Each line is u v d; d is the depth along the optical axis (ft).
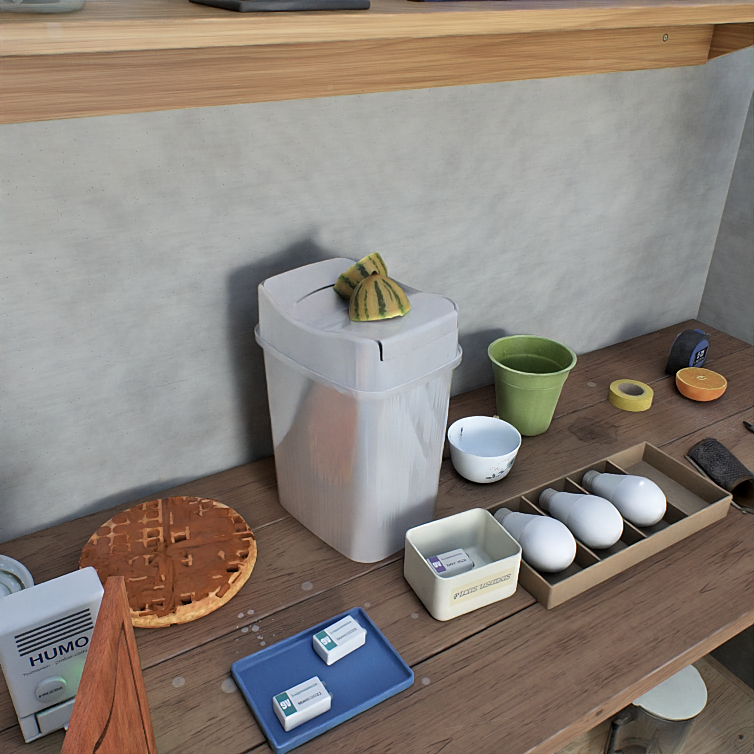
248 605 2.550
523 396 3.321
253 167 2.714
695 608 2.580
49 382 2.650
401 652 2.394
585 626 2.501
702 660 4.906
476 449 3.303
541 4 2.488
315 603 2.564
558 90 3.316
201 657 2.361
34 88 2.188
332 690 2.255
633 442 3.441
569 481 3.022
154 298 2.725
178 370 2.902
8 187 2.319
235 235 2.789
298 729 2.142
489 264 3.540
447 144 3.123
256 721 2.172
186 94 2.422
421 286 3.375
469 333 3.665
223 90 2.479
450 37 2.845
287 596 2.588
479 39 2.917
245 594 2.592
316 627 2.427
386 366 2.315
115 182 2.481
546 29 2.325
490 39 2.943
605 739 4.402
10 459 2.694
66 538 2.815
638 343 4.306
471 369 3.781
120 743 1.656
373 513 2.611
